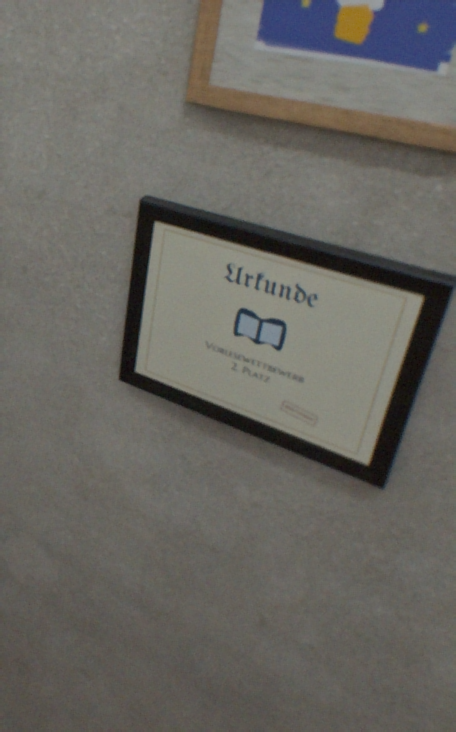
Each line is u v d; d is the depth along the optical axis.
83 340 1.133
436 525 0.924
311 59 0.796
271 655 1.153
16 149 1.073
